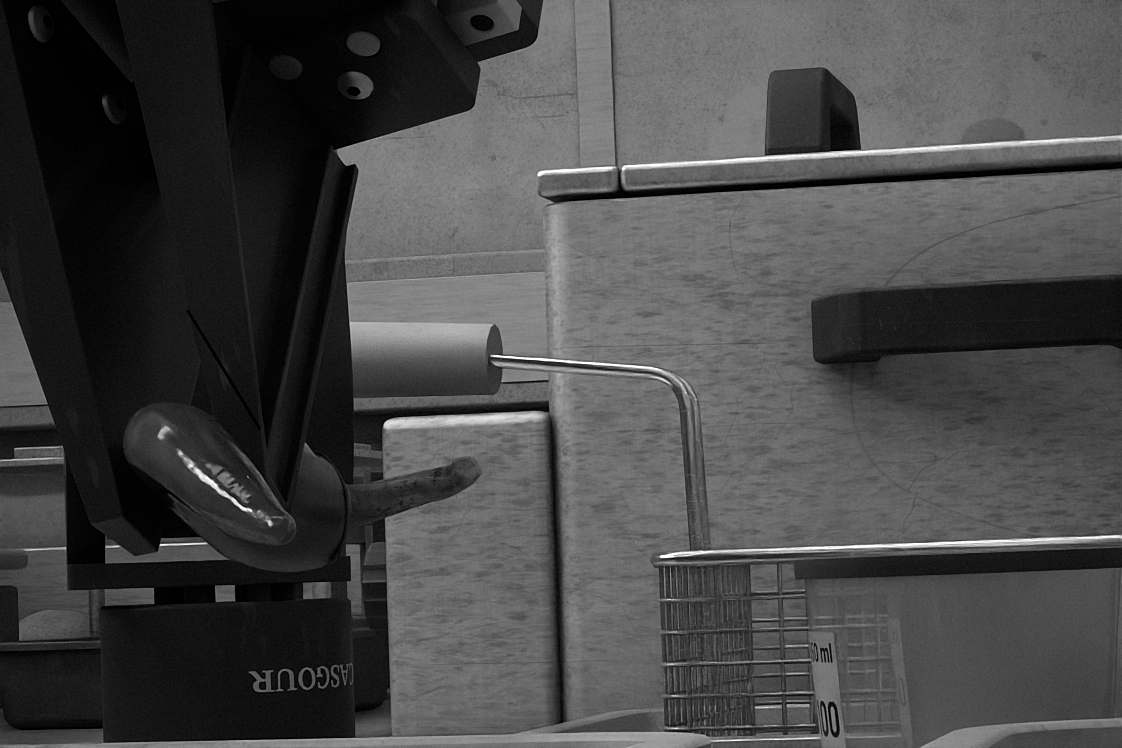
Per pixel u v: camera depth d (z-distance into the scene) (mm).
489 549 1157
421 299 2158
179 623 771
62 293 518
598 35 2175
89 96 535
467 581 1159
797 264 1138
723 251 1144
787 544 1134
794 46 2148
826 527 1131
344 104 546
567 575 1152
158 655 773
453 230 2194
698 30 2163
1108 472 1110
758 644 1134
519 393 2141
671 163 1150
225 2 534
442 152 2198
